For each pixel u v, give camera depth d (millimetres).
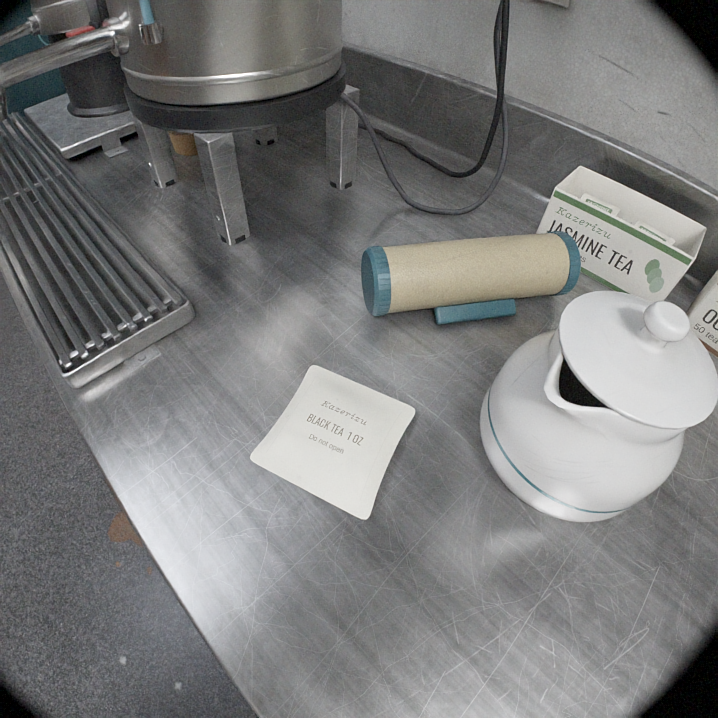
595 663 217
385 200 512
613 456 202
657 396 181
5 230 474
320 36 352
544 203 517
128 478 289
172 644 937
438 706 208
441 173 556
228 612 238
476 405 330
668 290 372
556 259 361
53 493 1161
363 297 405
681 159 399
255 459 289
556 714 201
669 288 370
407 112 606
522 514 276
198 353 360
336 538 267
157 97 358
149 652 922
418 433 314
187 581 248
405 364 355
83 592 998
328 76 391
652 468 203
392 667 221
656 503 278
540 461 224
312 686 215
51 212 455
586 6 380
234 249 449
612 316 209
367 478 277
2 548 1050
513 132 503
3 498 1141
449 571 254
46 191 489
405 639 230
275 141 610
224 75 335
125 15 308
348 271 429
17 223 483
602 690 207
